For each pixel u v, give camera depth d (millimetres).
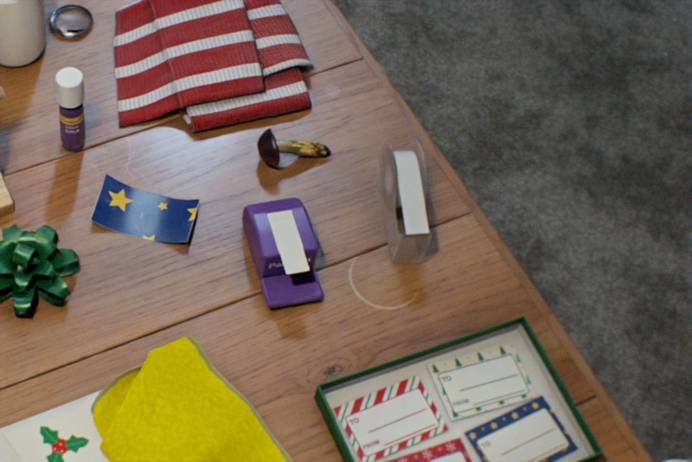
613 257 1868
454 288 941
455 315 927
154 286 937
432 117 2030
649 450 1670
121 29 1092
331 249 961
